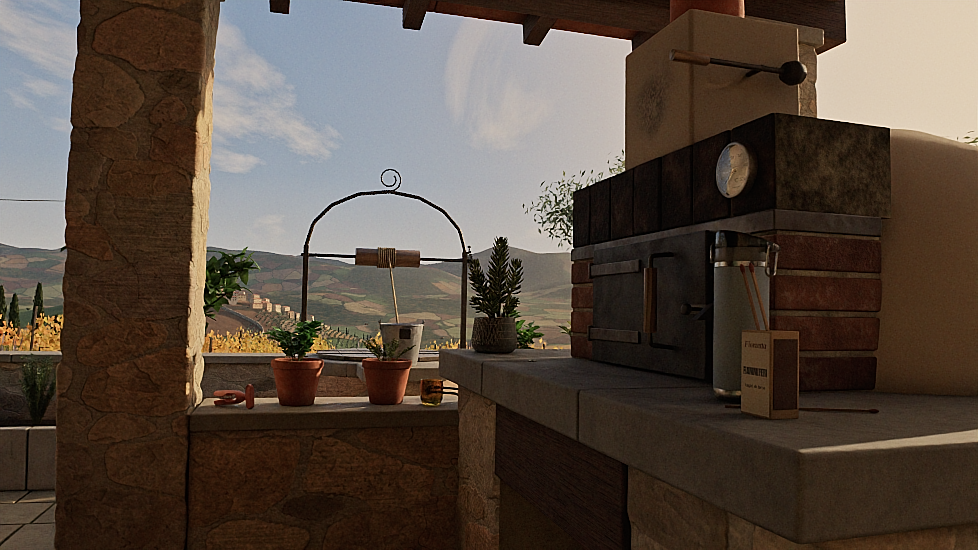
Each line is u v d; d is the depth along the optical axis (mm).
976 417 874
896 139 1433
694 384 1253
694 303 1315
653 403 983
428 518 2231
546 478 1423
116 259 2001
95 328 1976
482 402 1936
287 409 2164
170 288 2033
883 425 807
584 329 1841
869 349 1165
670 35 1490
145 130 2038
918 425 808
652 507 1010
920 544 710
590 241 1825
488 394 1660
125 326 1994
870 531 664
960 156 1310
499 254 2097
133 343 1998
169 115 2047
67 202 1963
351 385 3753
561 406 1216
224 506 2060
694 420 833
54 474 3893
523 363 1677
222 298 2570
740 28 1449
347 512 2166
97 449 1965
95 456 1961
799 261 1130
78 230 1969
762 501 691
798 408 856
